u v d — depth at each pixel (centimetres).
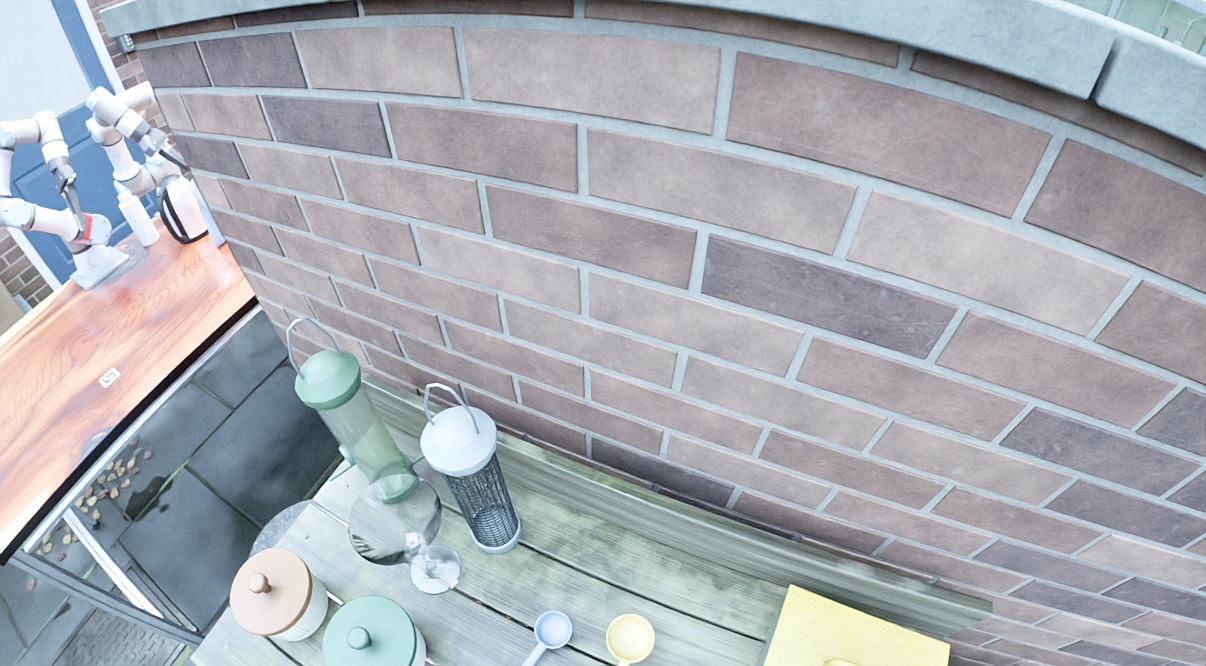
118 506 146.3
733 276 42.1
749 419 54.2
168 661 111.3
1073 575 47.0
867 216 33.3
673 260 43.7
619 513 65.3
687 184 38.2
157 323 105.0
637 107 35.4
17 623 108.2
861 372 42.8
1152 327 26.6
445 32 37.0
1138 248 24.3
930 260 33.0
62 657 104.7
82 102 202.0
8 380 90.2
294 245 71.3
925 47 22.5
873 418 45.7
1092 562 44.5
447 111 42.6
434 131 44.8
